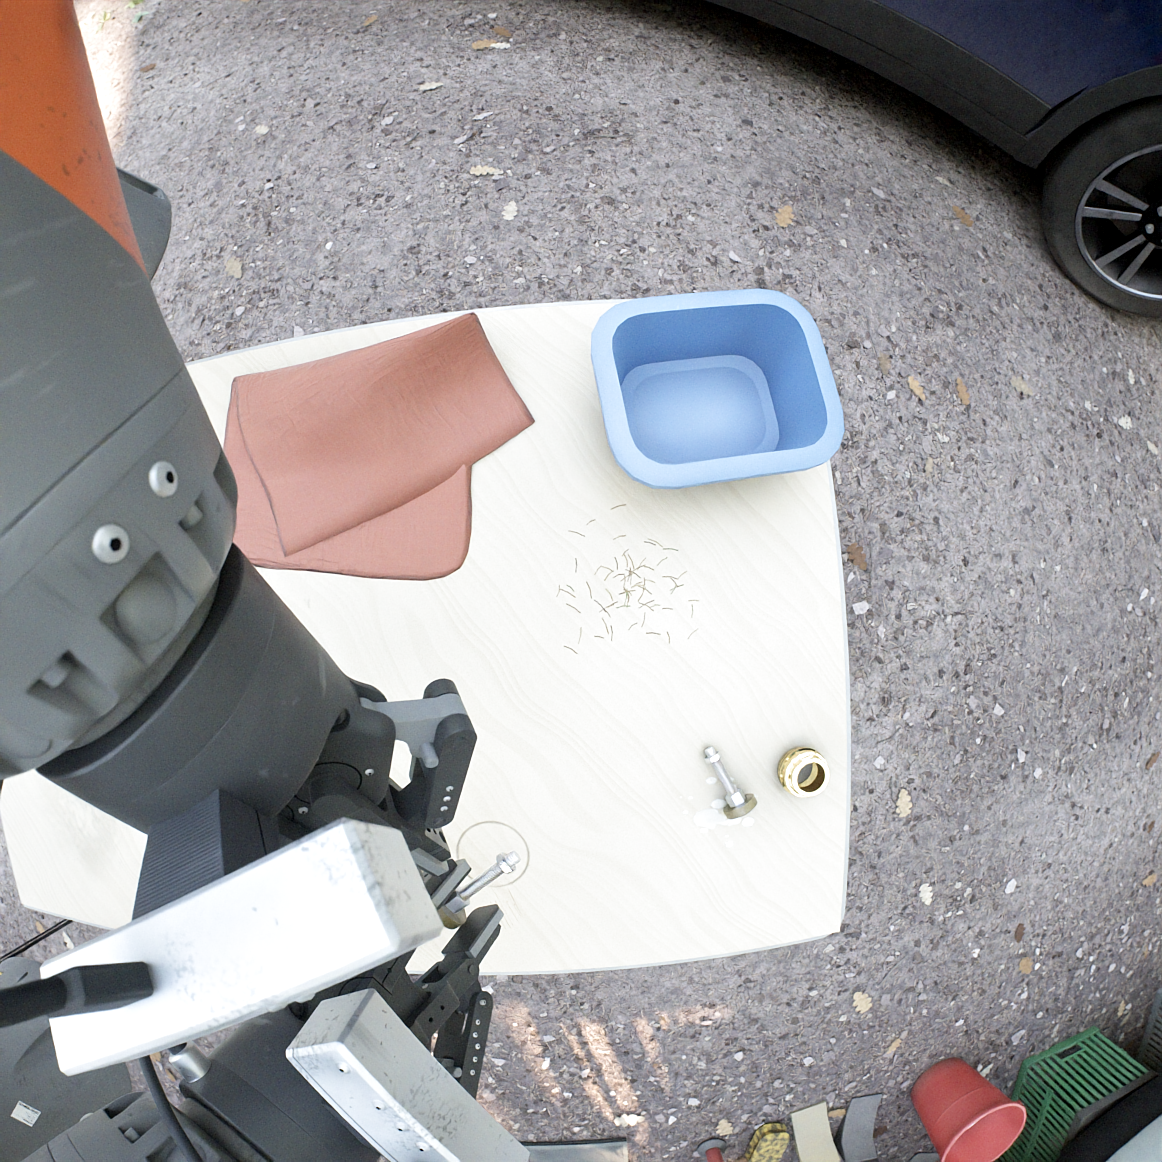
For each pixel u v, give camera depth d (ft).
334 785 0.471
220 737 0.315
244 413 1.247
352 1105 0.345
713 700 1.290
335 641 1.288
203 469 0.278
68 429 0.177
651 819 1.278
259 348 1.321
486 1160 0.367
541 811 1.277
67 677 0.211
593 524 1.303
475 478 1.305
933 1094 3.174
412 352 1.147
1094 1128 2.419
